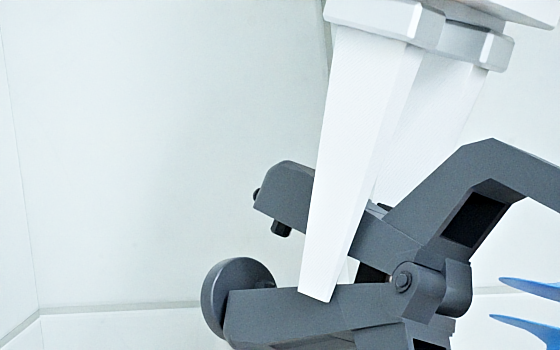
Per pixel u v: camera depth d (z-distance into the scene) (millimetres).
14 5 664
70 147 672
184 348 679
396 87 448
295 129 649
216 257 668
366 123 452
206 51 650
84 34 660
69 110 668
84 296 684
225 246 666
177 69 655
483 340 650
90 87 664
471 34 475
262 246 662
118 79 661
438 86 481
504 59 480
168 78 656
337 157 459
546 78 623
